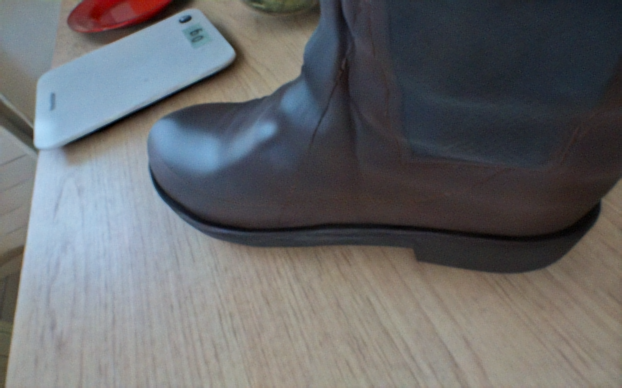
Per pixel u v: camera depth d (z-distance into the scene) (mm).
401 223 174
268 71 348
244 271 215
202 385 179
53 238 265
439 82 95
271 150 160
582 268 177
